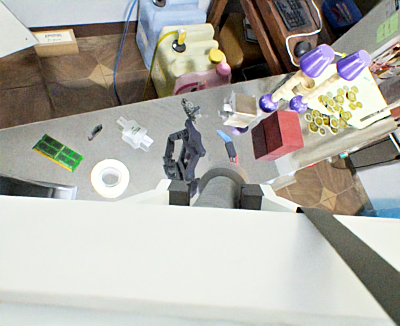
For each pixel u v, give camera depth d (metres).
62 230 0.059
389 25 0.751
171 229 0.061
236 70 1.664
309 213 0.069
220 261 0.051
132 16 1.395
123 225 0.062
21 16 1.158
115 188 0.377
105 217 0.066
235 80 1.678
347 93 0.627
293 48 1.057
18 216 0.065
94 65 1.388
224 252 0.053
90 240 0.056
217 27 1.749
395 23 0.732
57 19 1.241
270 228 0.063
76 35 1.378
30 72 1.270
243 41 1.520
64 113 1.272
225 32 1.633
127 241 0.056
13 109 1.201
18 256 0.050
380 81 1.104
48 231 0.059
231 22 1.551
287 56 1.093
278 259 0.052
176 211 0.070
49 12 1.190
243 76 1.561
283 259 0.052
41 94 1.260
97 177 0.373
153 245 0.055
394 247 0.057
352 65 0.421
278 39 1.110
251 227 0.063
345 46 0.914
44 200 0.075
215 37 1.717
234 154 0.473
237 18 1.553
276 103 0.525
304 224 0.066
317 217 0.065
